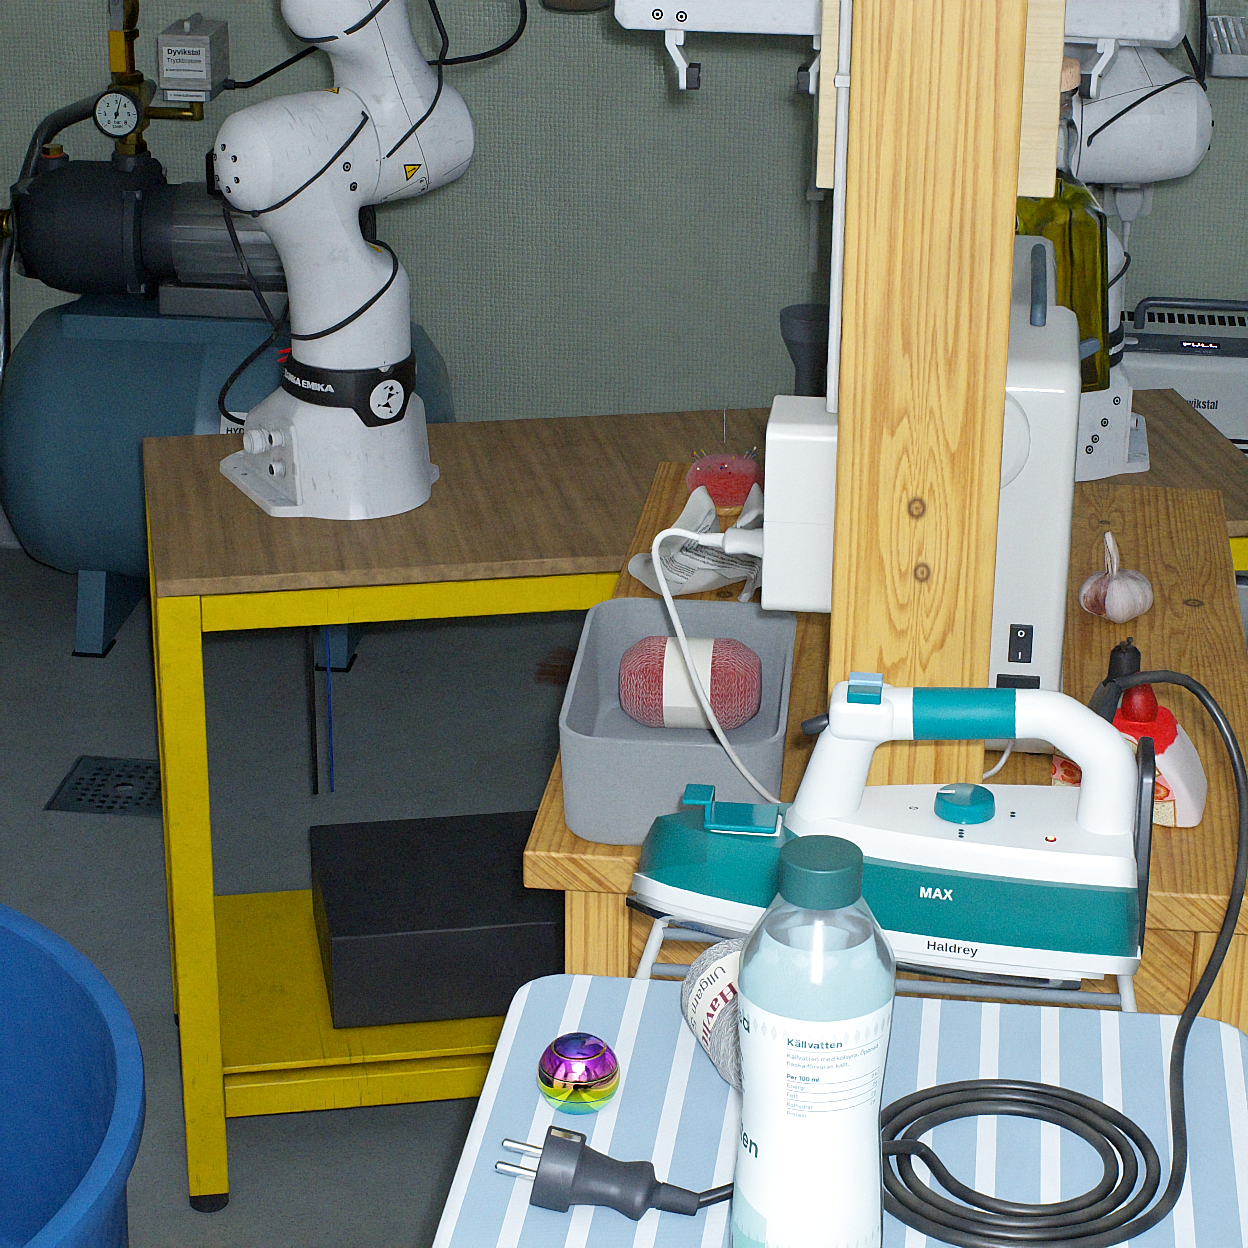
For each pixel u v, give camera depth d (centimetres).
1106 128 281.8
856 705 160.5
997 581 209.6
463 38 418.8
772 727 219.2
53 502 405.8
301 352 279.6
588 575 274.9
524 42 417.9
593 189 424.6
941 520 176.8
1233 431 385.2
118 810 374.3
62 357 405.7
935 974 161.5
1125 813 161.1
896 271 171.5
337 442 280.5
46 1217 188.4
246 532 278.9
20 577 444.9
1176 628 238.2
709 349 431.4
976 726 160.3
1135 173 284.6
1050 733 160.0
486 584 273.4
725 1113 145.9
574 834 204.1
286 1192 296.8
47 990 181.3
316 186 268.7
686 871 167.9
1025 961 160.4
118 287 406.6
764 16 225.8
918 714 160.4
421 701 405.4
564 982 157.5
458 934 294.3
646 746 198.7
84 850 364.1
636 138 421.1
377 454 281.4
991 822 162.6
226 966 307.5
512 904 298.9
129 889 355.0
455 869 305.6
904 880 167.2
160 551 274.3
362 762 387.7
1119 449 294.8
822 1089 123.1
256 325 403.7
